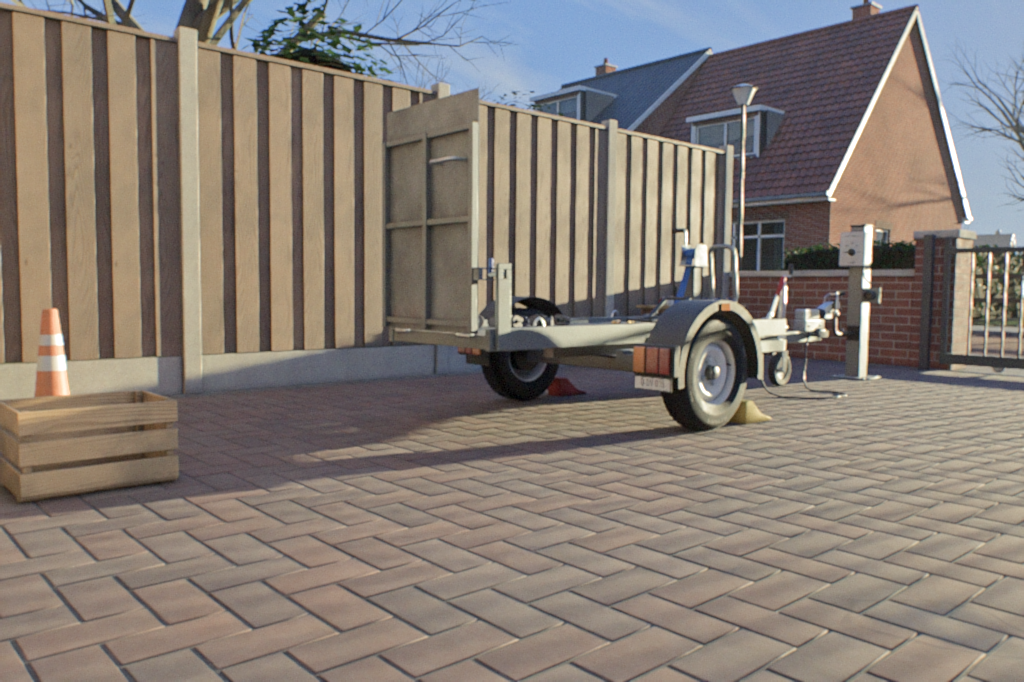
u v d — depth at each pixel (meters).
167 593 1.499
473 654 1.266
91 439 2.178
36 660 1.224
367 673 1.199
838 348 6.704
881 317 6.427
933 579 1.614
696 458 2.762
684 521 2.009
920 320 6.021
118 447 2.225
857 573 1.653
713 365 3.333
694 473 2.536
